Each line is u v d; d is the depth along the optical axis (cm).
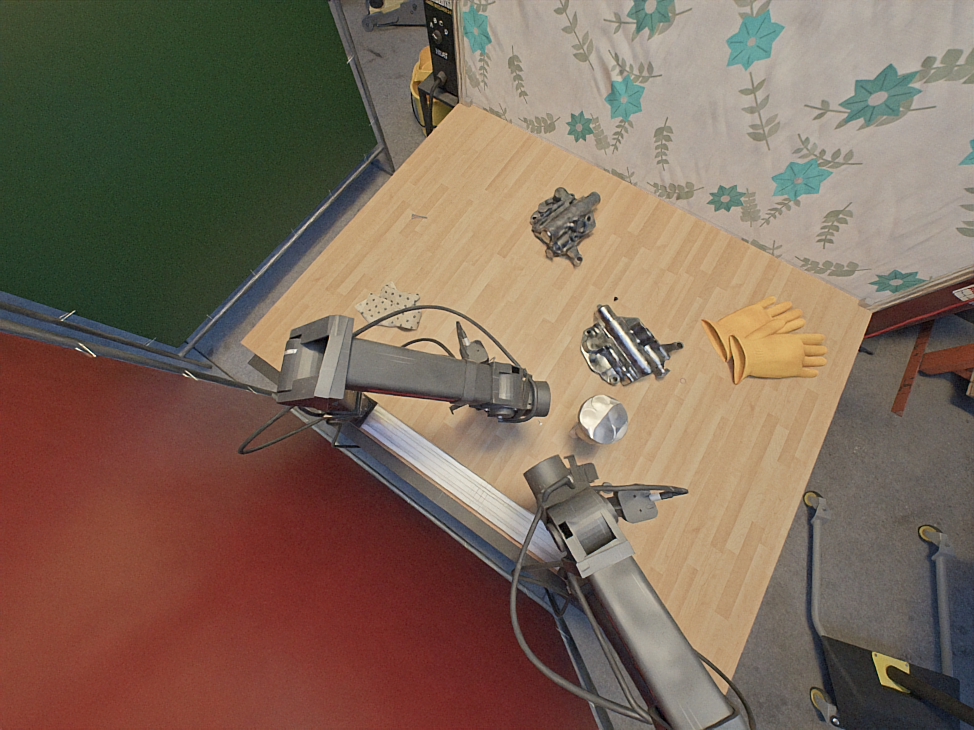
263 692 34.2
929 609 136.2
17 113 77.4
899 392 159.4
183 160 108.4
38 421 47.3
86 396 59.3
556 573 66.7
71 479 42.3
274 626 41.9
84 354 71.9
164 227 114.3
